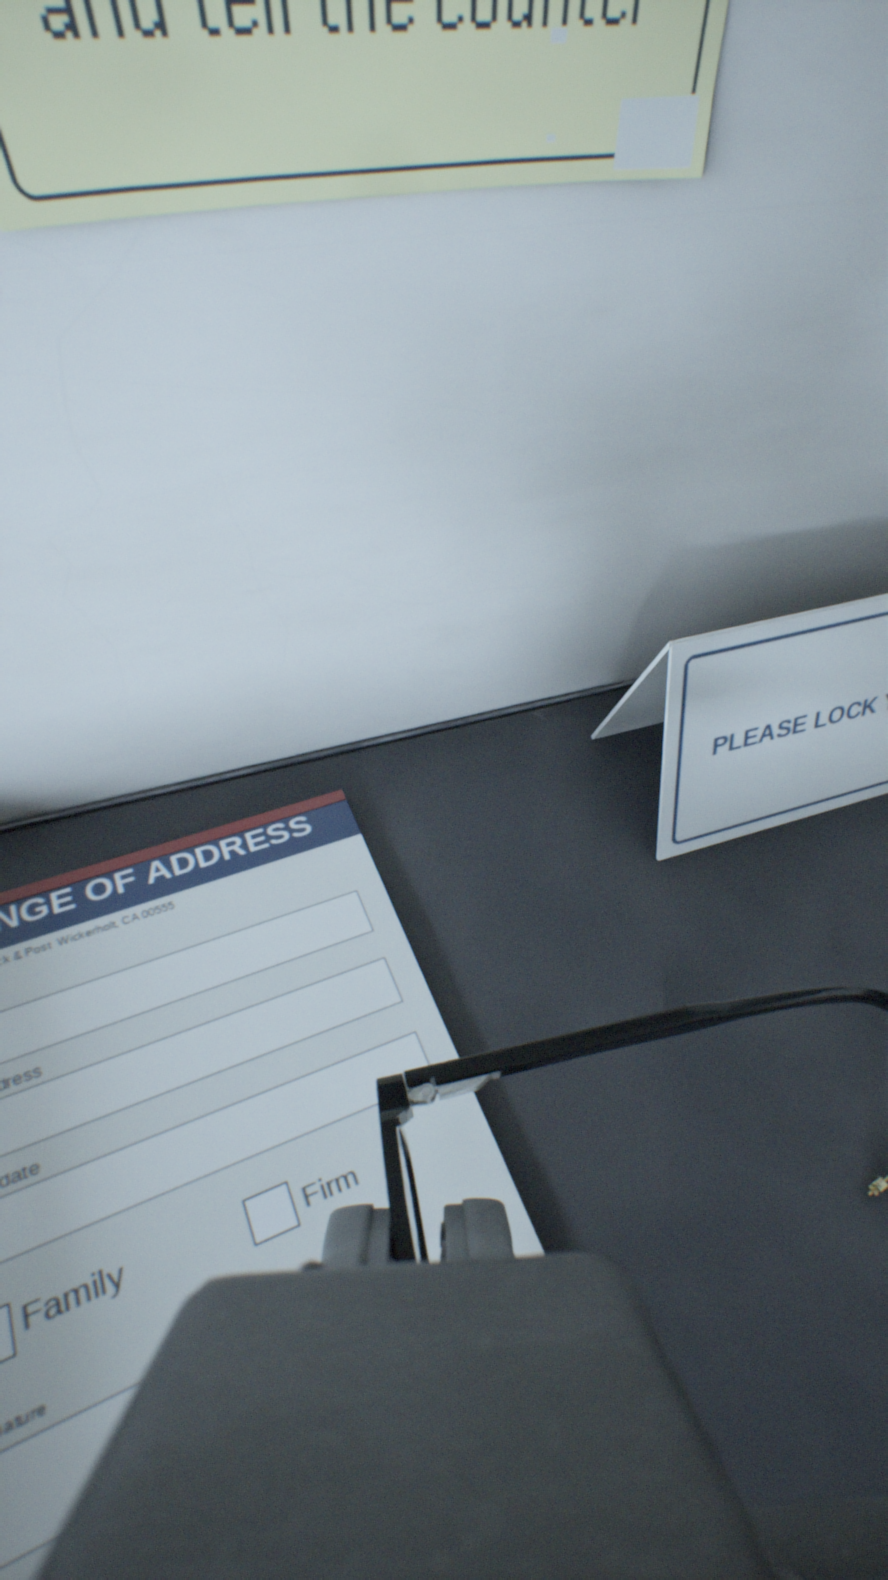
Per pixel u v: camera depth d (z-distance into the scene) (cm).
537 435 26.3
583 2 18.5
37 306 19.2
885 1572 6.7
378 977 27.9
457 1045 27.3
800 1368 23.3
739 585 34.9
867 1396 23.1
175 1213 23.5
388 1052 26.5
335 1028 26.8
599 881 31.1
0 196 17.3
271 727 31.5
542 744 34.4
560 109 19.8
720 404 27.8
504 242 21.7
